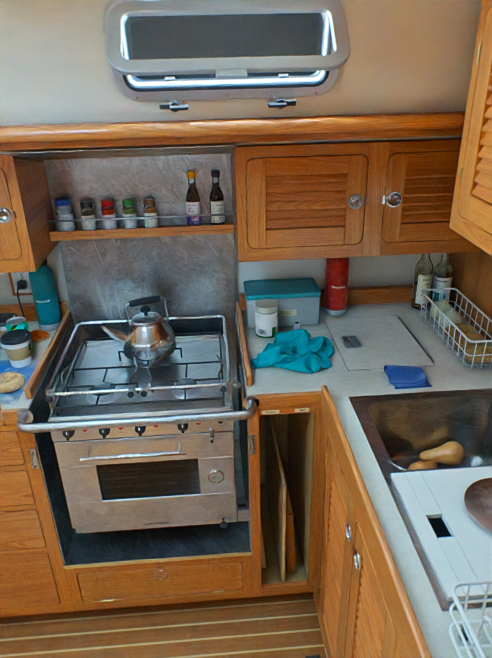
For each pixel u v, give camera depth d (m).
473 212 1.225
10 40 1.172
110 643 1.840
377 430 1.526
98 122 1.300
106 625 1.899
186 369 1.713
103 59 1.211
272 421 2.016
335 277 1.929
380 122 1.294
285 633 1.858
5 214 1.568
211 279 2.000
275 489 1.957
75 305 2.006
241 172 1.553
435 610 0.929
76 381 1.736
